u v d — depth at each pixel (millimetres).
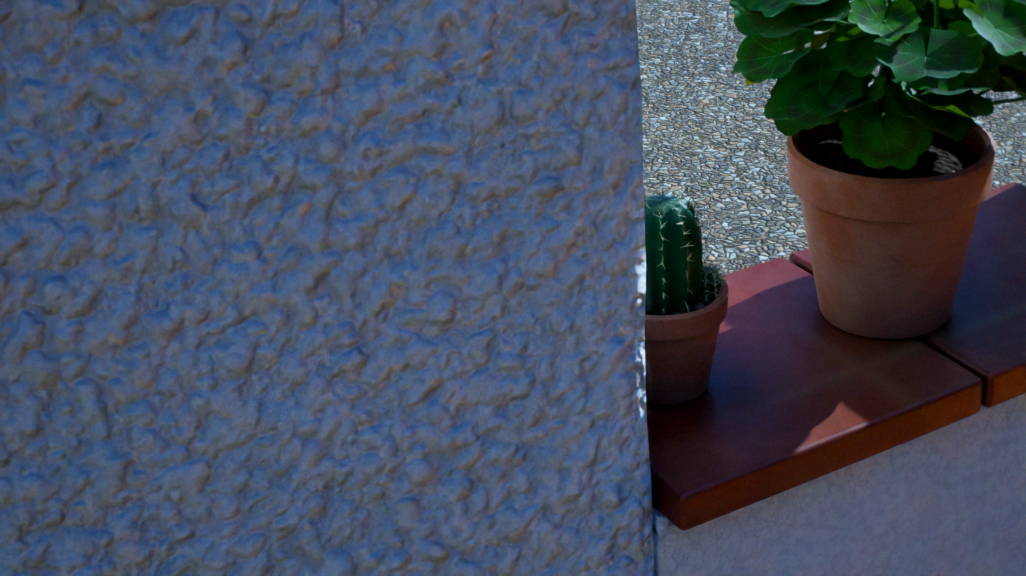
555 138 794
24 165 672
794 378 1001
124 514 758
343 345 780
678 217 938
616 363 865
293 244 747
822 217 1008
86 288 706
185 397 750
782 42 1025
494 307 814
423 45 741
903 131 948
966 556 1074
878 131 951
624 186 824
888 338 1034
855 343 1035
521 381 840
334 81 726
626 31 790
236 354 754
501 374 832
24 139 668
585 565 911
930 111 951
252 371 761
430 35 741
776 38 1030
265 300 750
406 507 835
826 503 983
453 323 806
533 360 838
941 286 1018
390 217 766
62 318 706
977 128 1030
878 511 1008
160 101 691
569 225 817
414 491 834
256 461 781
